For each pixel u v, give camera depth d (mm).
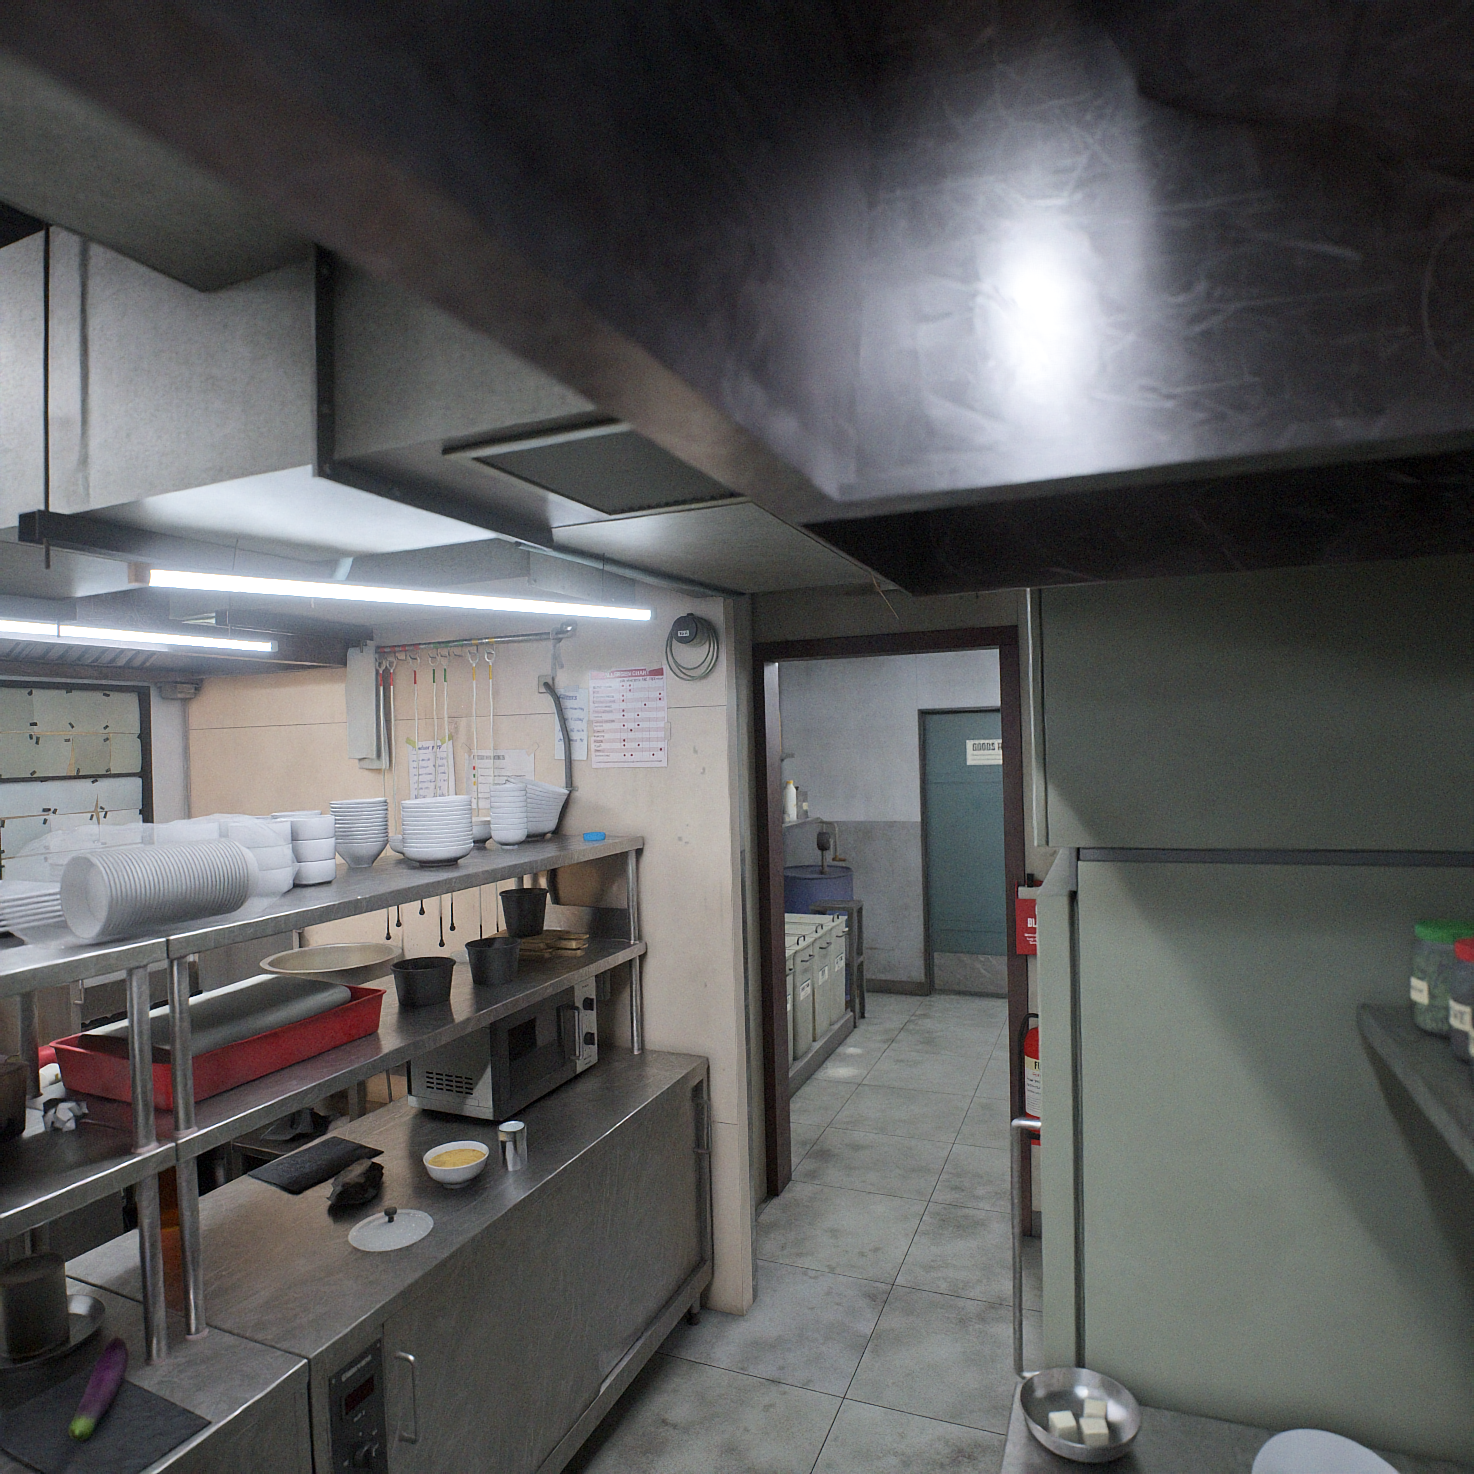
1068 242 815
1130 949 1397
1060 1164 1437
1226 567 1267
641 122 490
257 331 1248
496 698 3353
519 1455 2056
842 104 801
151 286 1332
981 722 6647
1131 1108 1397
